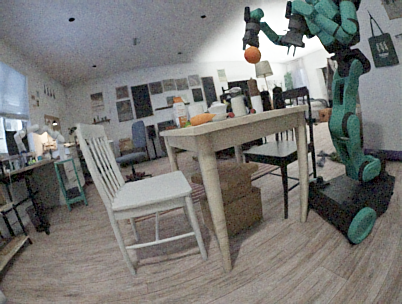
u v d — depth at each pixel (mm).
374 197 605
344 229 624
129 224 1398
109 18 2062
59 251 961
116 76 4511
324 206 826
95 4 1618
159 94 5003
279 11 2623
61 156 1903
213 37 3711
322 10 585
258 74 2940
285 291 500
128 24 2416
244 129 707
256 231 997
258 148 1335
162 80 4989
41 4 1077
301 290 470
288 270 610
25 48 1643
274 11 2634
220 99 5677
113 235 1228
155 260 898
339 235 670
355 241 532
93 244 1096
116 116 4592
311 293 432
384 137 1181
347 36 468
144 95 4815
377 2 690
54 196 2040
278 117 778
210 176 644
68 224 1454
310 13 520
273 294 508
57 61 2591
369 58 1120
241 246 895
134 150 4824
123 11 2017
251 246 871
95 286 658
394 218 504
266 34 873
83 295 572
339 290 371
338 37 509
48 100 2901
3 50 1165
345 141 719
